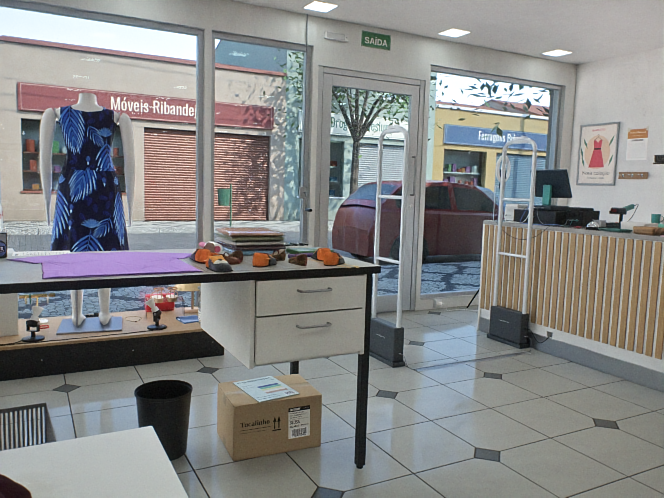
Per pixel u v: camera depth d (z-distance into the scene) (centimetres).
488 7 429.1
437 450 254.1
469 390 331.6
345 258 246.0
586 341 384.5
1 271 186.0
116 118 361.9
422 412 296.9
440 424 282.3
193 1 417.9
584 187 607.4
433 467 238.5
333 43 474.5
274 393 250.6
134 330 366.0
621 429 282.7
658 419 296.8
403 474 232.0
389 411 296.9
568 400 320.3
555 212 420.0
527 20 458.8
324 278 215.0
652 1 405.3
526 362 389.3
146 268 198.5
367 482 224.8
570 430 279.8
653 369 343.6
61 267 195.2
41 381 325.8
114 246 360.1
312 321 214.5
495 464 242.7
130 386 322.0
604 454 255.0
